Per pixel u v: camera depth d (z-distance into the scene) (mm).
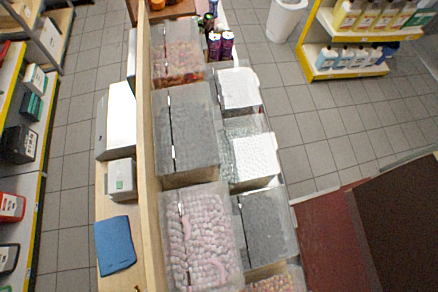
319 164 1822
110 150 701
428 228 1000
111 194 649
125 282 642
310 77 2098
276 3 1964
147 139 434
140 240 697
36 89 1663
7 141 1372
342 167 1825
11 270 1211
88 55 2131
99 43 2202
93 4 2468
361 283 1465
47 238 1446
